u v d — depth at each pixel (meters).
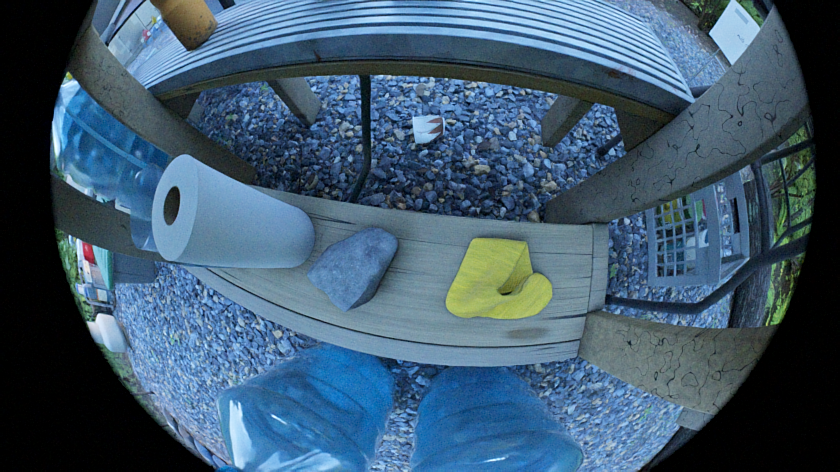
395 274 0.321
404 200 0.585
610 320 0.222
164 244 0.111
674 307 0.217
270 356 0.399
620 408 0.268
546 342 0.269
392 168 0.618
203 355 0.347
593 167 0.603
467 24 0.171
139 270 0.345
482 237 0.340
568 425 0.287
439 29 0.166
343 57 0.196
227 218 0.163
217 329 0.408
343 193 0.593
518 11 0.182
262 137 0.666
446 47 0.177
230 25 0.214
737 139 0.079
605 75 0.166
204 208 0.135
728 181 0.338
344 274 0.256
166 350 0.288
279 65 0.204
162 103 0.246
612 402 0.294
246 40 0.186
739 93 0.068
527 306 0.287
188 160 0.142
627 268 0.488
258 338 0.420
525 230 0.341
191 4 0.144
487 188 0.590
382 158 0.623
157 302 0.388
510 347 0.273
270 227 0.231
